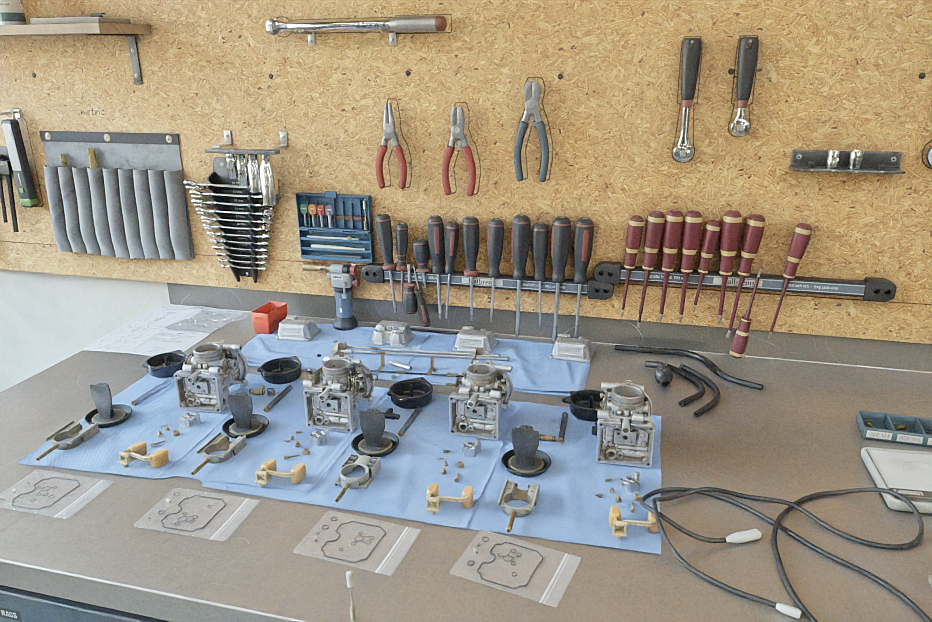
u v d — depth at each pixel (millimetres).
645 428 1050
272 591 843
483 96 1403
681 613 802
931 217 1267
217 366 1258
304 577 864
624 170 1378
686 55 1258
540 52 1350
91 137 1661
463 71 1398
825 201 1303
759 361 1423
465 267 1527
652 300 1444
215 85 1544
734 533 912
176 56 1546
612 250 1433
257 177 1512
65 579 880
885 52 1207
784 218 1331
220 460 1100
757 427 1182
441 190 1486
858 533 927
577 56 1335
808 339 1405
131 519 975
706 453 1110
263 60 1498
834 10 1207
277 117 1530
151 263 1735
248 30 1485
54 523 969
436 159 1468
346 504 999
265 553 906
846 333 1367
